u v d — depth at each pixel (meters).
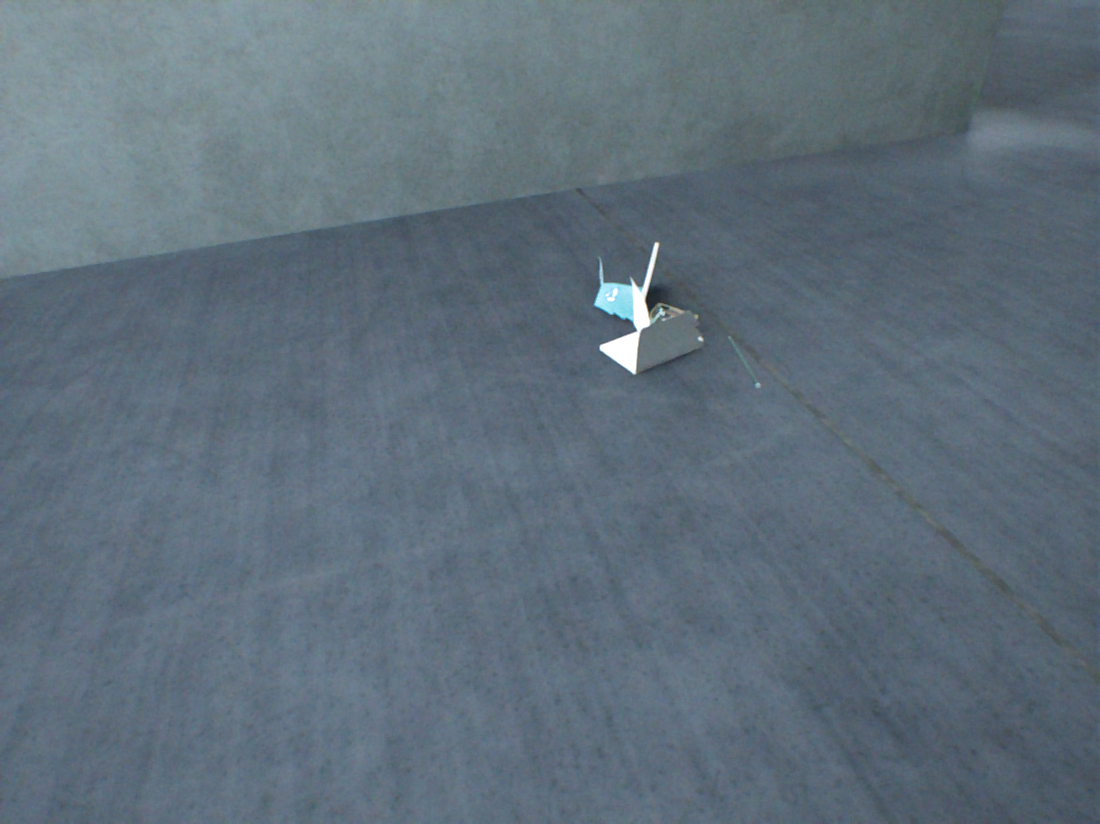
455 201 1.375
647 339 0.808
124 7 1.057
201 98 1.153
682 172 1.480
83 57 1.077
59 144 1.131
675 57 1.339
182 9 1.079
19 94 1.079
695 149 1.459
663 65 1.341
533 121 1.331
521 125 1.329
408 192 1.339
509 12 1.213
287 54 1.153
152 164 1.186
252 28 1.119
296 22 1.131
